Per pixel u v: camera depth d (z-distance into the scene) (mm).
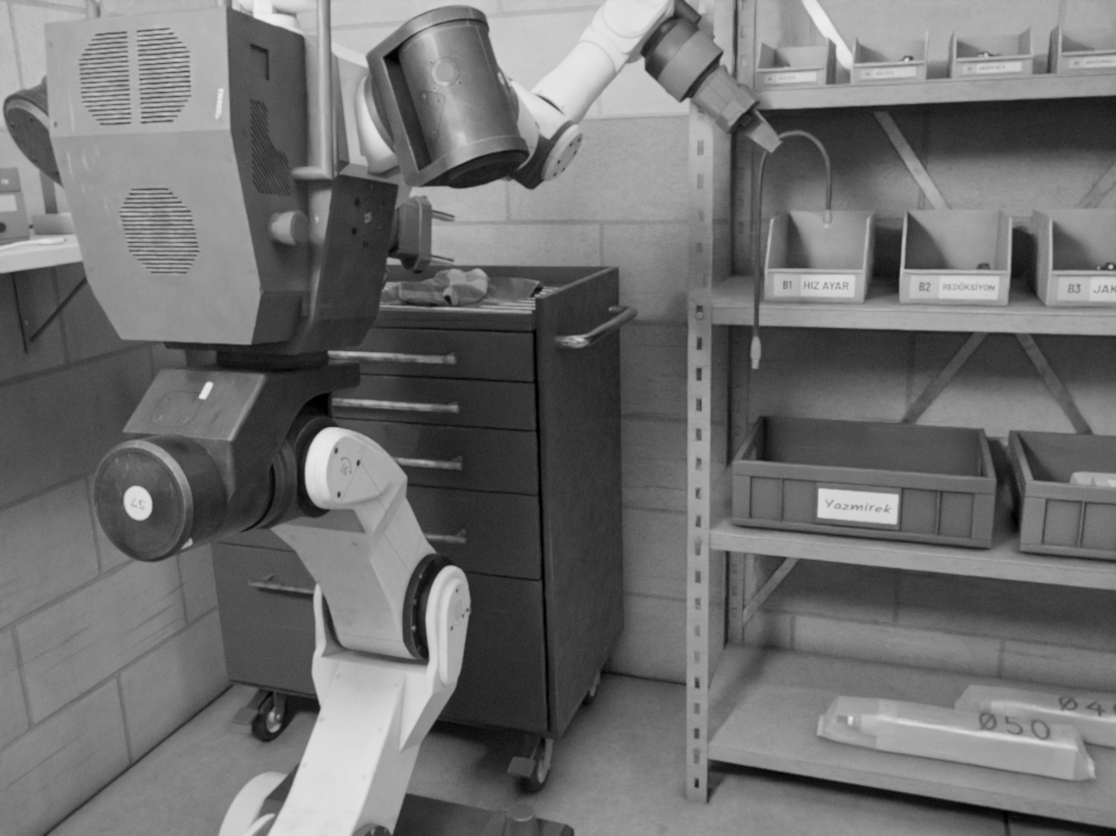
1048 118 1678
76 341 1755
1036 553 1519
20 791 1696
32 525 1688
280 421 985
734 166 1859
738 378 1967
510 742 1983
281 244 912
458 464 1599
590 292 1772
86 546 1804
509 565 1666
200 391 965
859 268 1730
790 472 1600
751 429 1807
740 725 1805
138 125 867
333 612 1303
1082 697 1862
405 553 1278
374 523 1147
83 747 1825
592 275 1802
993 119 1705
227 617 1902
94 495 913
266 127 883
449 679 1317
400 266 2084
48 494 1716
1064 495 1472
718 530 1656
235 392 953
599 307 1829
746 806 1769
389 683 1297
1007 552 1533
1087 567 1471
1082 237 1613
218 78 833
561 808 1779
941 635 1965
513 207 2030
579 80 1261
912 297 1494
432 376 1623
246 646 1905
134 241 1002
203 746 2001
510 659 1713
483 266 2022
